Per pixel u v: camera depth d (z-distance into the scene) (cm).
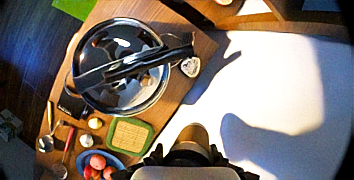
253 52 40.3
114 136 57.8
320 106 17.7
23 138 130.3
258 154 24.4
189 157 19.7
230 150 30.6
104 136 58.1
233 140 31.5
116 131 57.3
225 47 55.5
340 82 15.2
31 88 123.5
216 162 18.2
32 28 108.9
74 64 35.6
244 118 32.2
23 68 116.5
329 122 15.0
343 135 11.8
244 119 32.1
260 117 28.5
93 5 115.7
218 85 47.5
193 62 53.1
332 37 17.2
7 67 110.9
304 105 20.7
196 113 49.8
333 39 18.2
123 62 35.3
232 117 35.6
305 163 15.7
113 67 31.2
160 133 63.6
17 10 98.1
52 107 51.6
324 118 16.1
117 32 34.7
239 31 52.3
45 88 126.9
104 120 56.4
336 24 14.2
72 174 60.8
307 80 22.0
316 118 17.5
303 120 19.7
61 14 112.7
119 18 33.5
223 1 52.5
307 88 21.4
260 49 38.2
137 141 59.8
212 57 60.4
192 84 58.2
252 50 41.1
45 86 126.4
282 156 20.0
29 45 112.5
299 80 23.7
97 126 54.2
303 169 15.4
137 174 14.0
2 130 95.3
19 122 122.5
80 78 35.1
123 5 47.2
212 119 41.6
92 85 35.7
